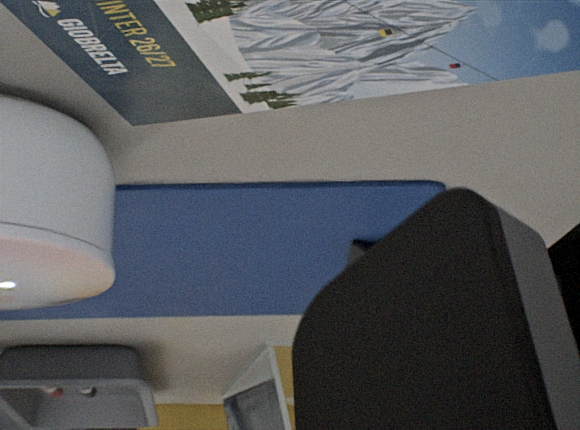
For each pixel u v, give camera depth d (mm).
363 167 443
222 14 317
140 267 567
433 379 76
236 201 471
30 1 310
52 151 361
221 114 384
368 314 86
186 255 548
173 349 780
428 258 83
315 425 85
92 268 373
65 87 369
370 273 88
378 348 83
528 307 75
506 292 74
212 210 482
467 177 456
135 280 591
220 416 2577
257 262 561
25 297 385
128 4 311
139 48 336
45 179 357
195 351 788
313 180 456
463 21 323
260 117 394
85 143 375
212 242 527
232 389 924
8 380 734
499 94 379
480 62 348
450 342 77
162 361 820
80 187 367
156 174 447
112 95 368
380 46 337
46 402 927
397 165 441
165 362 824
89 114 390
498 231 80
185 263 561
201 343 762
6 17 324
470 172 450
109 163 389
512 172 451
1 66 354
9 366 744
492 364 72
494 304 75
